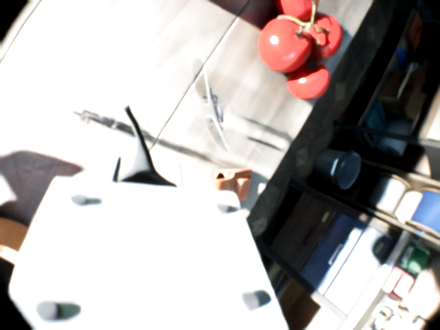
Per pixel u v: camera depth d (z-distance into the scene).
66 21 0.196
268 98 0.352
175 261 0.065
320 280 1.174
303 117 0.405
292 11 0.279
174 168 0.304
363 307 0.950
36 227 0.057
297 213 1.464
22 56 0.184
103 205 0.072
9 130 0.196
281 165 1.518
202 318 0.054
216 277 0.065
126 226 0.069
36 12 0.177
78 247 0.058
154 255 0.064
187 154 0.308
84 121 0.206
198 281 0.062
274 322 0.058
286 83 0.362
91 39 0.213
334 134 1.730
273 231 1.688
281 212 1.667
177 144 0.296
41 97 0.204
